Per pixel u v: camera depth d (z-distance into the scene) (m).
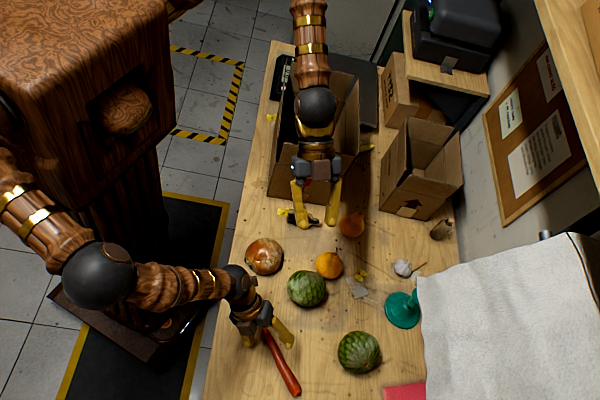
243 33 2.930
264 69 2.796
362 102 1.470
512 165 1.125
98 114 0.766
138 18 0.726
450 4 1.191
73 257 0.561
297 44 0.705
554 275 0.573
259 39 2.935
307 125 0.729
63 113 0.678
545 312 0.552
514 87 1.184
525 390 0.534
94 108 0.762
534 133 1.060
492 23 1.191
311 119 0.710
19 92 0.609
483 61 1.282
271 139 1.370
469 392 0.605
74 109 0.695
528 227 1.032
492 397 0.575
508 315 0.588
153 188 1.157
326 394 1.012
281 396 0.989
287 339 0.936
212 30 2.878
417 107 1.420
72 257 0.562
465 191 1.359
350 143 1.149
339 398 1.014
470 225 1.292
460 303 0.673
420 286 0.804
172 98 0.956
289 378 0.987
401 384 1.061
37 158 0.765
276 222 1.219
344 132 1.229
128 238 1.242
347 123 1.214
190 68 2.660
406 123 1.275
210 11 2.972
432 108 1.427
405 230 1.300
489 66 1.359
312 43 0.690
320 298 1.061
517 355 0.558
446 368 0.655
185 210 2.152
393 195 1.236
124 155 0.892
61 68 0.637
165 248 1.490
